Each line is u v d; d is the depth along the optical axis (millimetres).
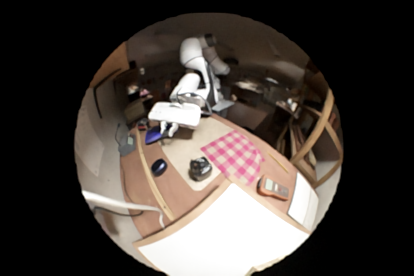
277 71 1686
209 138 353
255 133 1948
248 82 3437
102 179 73
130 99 805
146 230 90
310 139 180
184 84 247
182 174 235
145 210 137
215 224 91
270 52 604
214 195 128
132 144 271
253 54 1197
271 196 177
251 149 315
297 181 190
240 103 3795
